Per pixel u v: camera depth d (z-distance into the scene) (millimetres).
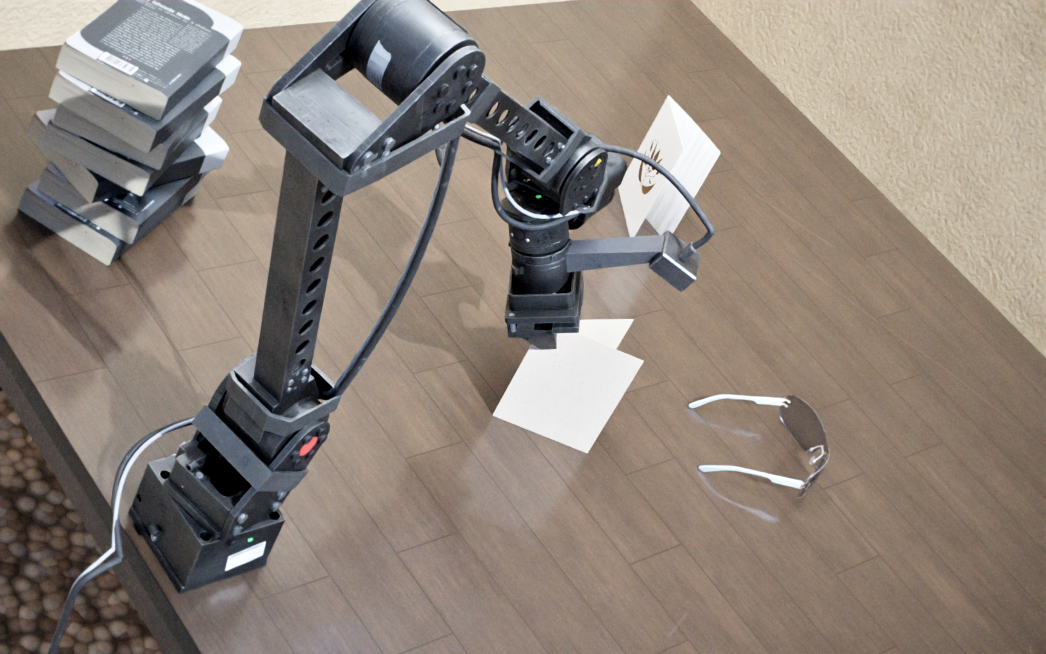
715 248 2199
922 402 2131
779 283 2197
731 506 1861
